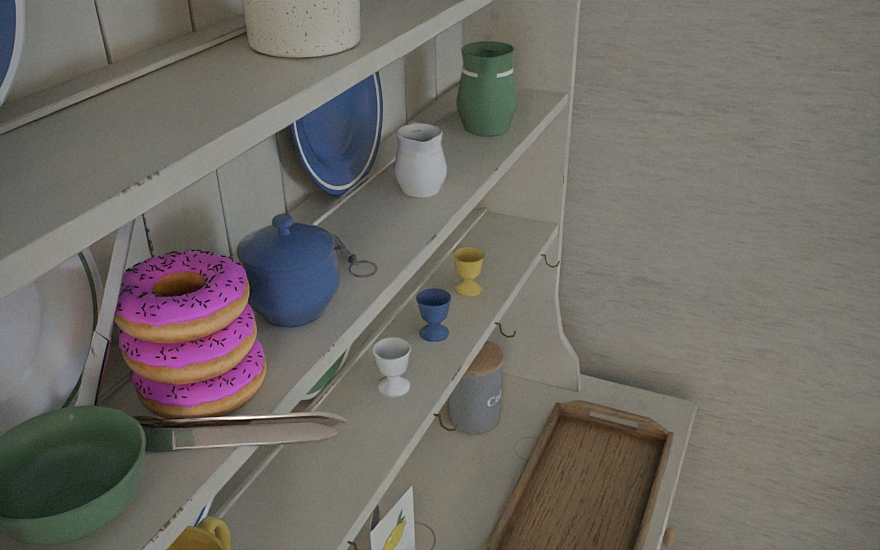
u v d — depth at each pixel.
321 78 0.630
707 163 1.440
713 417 1.692
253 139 0.561
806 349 1.535
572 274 1.661
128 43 0.683
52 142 0.522
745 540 1.815
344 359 1.091
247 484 0.906
